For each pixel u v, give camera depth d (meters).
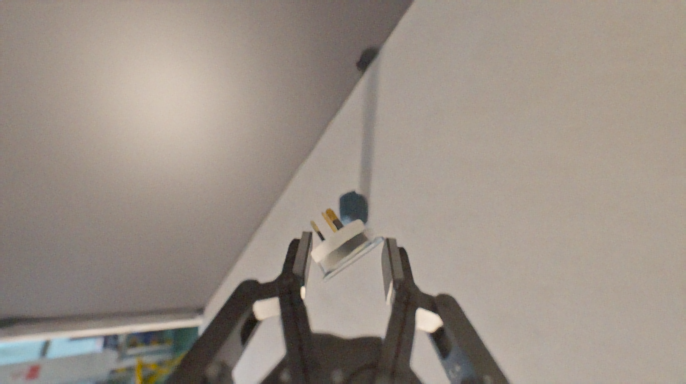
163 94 0.447
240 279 0.841
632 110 0.233
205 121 0.503
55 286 0.708
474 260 0.313
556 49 0.285
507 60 0.322
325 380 0.105
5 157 0.443
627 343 0.213
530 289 0.268
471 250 0.318
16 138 0.428
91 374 3.956
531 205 0.279
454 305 0.137
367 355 0.114
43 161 0.467
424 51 0.423
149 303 0.913
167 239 0.708
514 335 0.271
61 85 0.396
